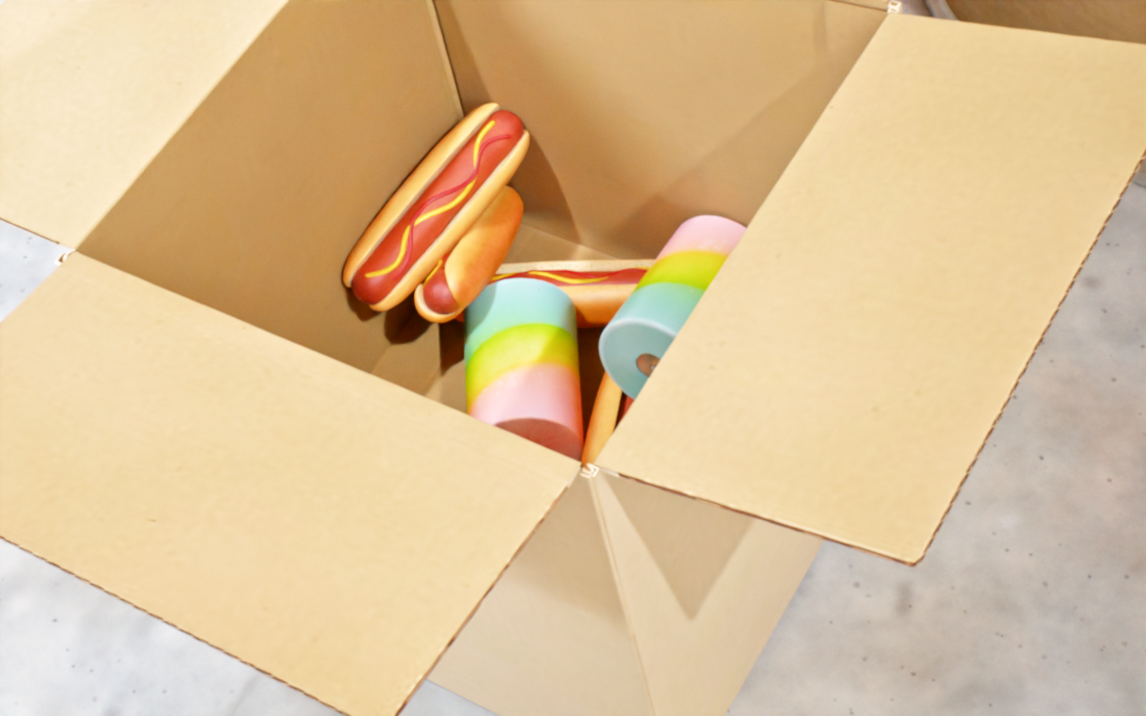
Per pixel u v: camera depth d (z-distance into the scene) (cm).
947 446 88.9
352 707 87.2
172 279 117.6
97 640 130.4
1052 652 117.4
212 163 117.5
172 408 100.6
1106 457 124.3
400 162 133.7
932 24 107.1
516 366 127.5
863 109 104.6
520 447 95.9
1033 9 134.8
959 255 95.8
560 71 129.1
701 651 112.0
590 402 133.0
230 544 94.2
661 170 130.5
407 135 133.5
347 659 88.9
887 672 118.5
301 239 127.1
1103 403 126.6
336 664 88.8
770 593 118.4
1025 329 91.6
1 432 101.0
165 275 117.0
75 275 108.1
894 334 94.0
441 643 88.9
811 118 119.0
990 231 96.2
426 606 90.3
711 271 126.6
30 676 129.7
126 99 116.2
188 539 94.7
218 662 127.6
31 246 152.8
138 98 116.1
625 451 94.8
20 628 132.1
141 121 114.9
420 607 90.3
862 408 91.8
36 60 119.4
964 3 143.5
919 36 106.8
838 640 120.3
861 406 91.9
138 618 130.8
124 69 117.7
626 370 126.8
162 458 98.4
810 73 116.3
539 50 128.7
